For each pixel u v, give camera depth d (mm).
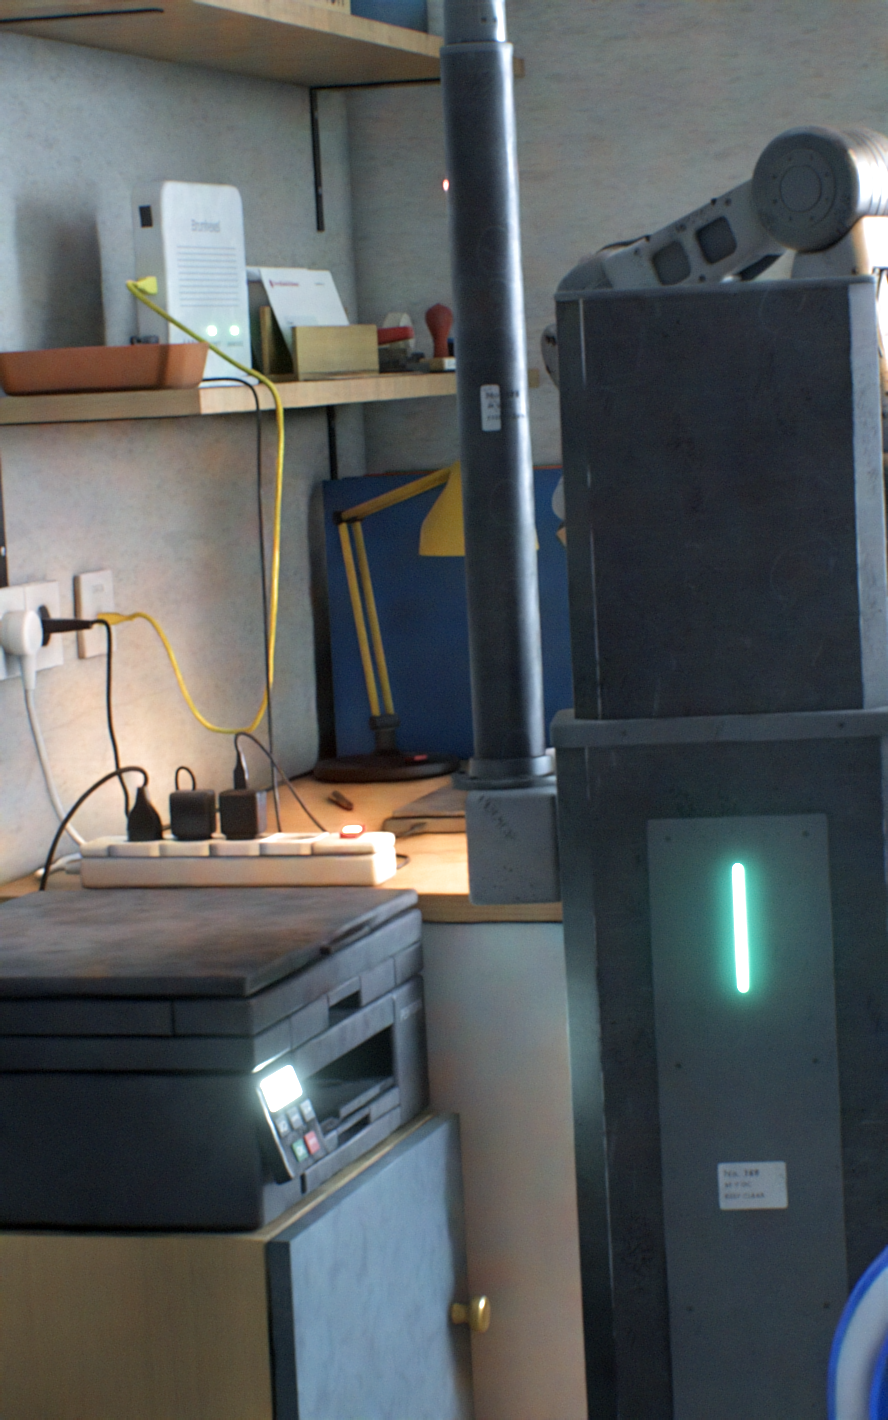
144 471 3611
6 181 3301
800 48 4100
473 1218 3075
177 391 3117
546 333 3001
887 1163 2495
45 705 3360
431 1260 2949
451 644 4042
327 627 4149
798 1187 2499
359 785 3855
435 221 4241
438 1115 3028
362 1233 2779
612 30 4158
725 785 2477
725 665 2484
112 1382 2668
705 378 2465
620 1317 2521
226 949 2741
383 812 3612
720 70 4128
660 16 4141
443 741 4057
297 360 3562
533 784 2607
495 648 2615
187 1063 2633
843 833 2474
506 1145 3060
